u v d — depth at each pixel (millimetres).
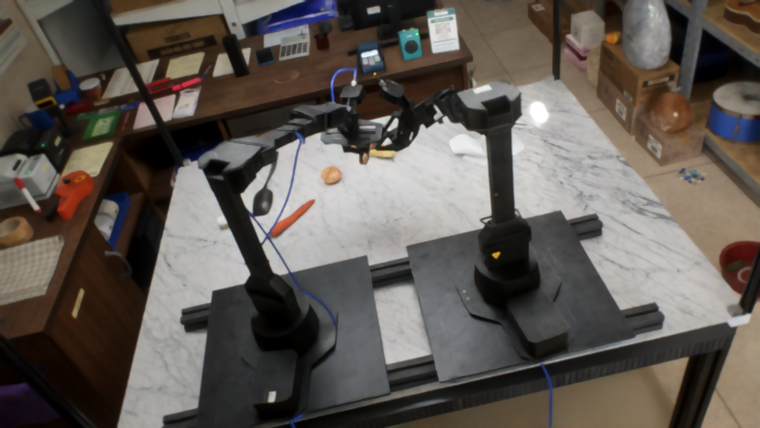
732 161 2418
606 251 1299
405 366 1118
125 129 2199
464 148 1646
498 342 1113
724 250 2106
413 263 1312
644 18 2509
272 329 1131
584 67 3343
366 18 2377
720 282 1182
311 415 1118
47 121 2298
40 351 1512
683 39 2905
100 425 1758
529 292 1123
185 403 1190
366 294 1266
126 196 2225
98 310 1735
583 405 1589
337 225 1531
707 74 2828
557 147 1617
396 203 1556
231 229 1017
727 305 1138
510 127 950
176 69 2539
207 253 1538
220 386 1150
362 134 1306
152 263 2314
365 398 1072
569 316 1129
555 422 1567
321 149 1822
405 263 1334
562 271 1218
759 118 2360
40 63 2608
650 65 2611
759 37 2180
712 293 1165
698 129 2558
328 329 1200
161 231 2380
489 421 1602
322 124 1168
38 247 1674
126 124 2229
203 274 1478
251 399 1051
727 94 2511
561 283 1194
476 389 1101
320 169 1740
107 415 1730
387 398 1117
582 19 3302
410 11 2379
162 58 2673
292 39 2508
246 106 2165
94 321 1700
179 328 1351
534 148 1632
